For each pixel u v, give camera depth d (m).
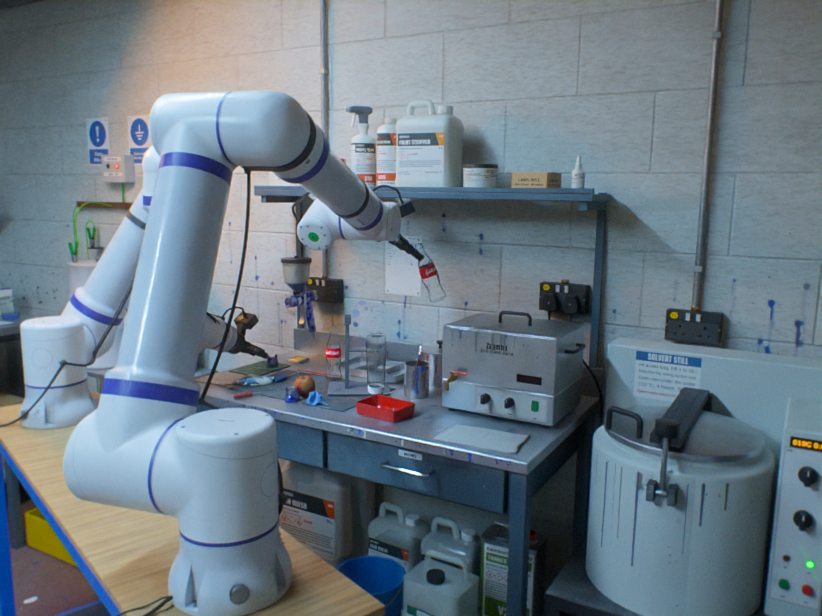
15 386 3.759
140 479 1.090
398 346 2.473
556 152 2.121
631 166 2.017
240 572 1.082
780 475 1.528
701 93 1.900
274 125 1.206
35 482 1.558
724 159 1.894
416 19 2.291
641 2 1.944
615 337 2.109
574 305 2.090
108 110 3.092
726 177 1.898
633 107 1.992
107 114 3.099
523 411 1.860
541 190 1.928
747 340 1.928
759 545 1.559
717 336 1.926
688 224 1.962
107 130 3.109
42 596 2.614
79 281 2.888
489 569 2.125
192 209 1.216
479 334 1.894
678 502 1.504
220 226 1.267
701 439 1.552
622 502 1.584
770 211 1.857
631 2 1.957
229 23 2.683
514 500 1.663
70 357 1.926
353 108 2.309
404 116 2.179
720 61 1.867
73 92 3.192
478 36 2.193
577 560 1.811
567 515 2.266
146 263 1.197
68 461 1.129
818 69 1.760
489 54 2.184
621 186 2.039
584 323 2.150
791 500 1.523
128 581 1.169
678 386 1.885
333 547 2.396
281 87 2.602
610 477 1.612
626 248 2.056
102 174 3.170
